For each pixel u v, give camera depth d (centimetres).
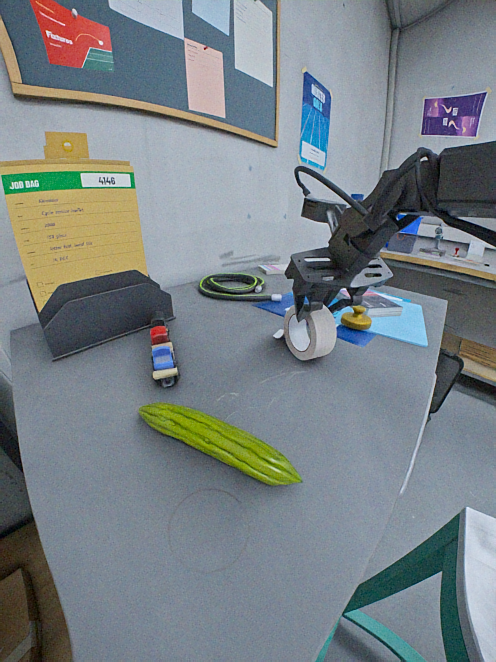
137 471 21.0
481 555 17.6
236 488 19.8
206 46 52.9
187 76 54.8
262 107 76.6
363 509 17.6
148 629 10.6
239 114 71.4
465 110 123.4
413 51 127.6
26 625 36.9
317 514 17.6
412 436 24.0
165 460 22.2
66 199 36.0
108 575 13.2
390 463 21.3
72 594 11.7
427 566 25.3
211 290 72.5
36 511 16.5
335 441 24.1
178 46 49.2
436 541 24.9
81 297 41.3
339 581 13.1
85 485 19.3
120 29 39.1
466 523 20.9
